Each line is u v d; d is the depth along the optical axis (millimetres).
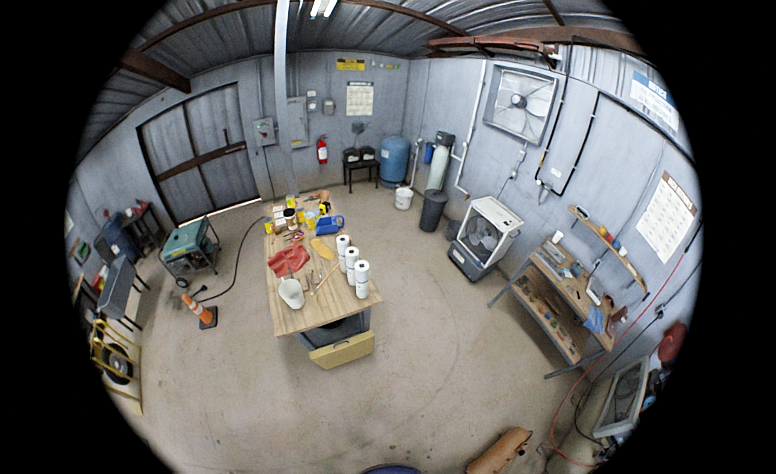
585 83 671
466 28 1267
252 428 748
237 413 803
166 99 991
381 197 3337
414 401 1162
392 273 2160
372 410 1091
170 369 775
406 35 1629
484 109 1695
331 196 3257
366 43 1864
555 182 1337
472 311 1830
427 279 2128
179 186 1995
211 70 1211
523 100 1269
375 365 1396
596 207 987
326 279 1044
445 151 2321
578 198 1147
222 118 1877
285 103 1073
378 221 2834
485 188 2190
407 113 3080
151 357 714
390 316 1767
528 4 450
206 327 1291
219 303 1557
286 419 911
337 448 799
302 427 890
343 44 1818
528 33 803
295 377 1215
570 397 865
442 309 1848
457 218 2810
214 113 1755
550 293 1465
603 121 664
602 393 489
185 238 1458
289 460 619
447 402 1141
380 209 3064
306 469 589
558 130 1119
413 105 2861
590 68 535
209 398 789
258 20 768
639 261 589
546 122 1168
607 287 923
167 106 1069
